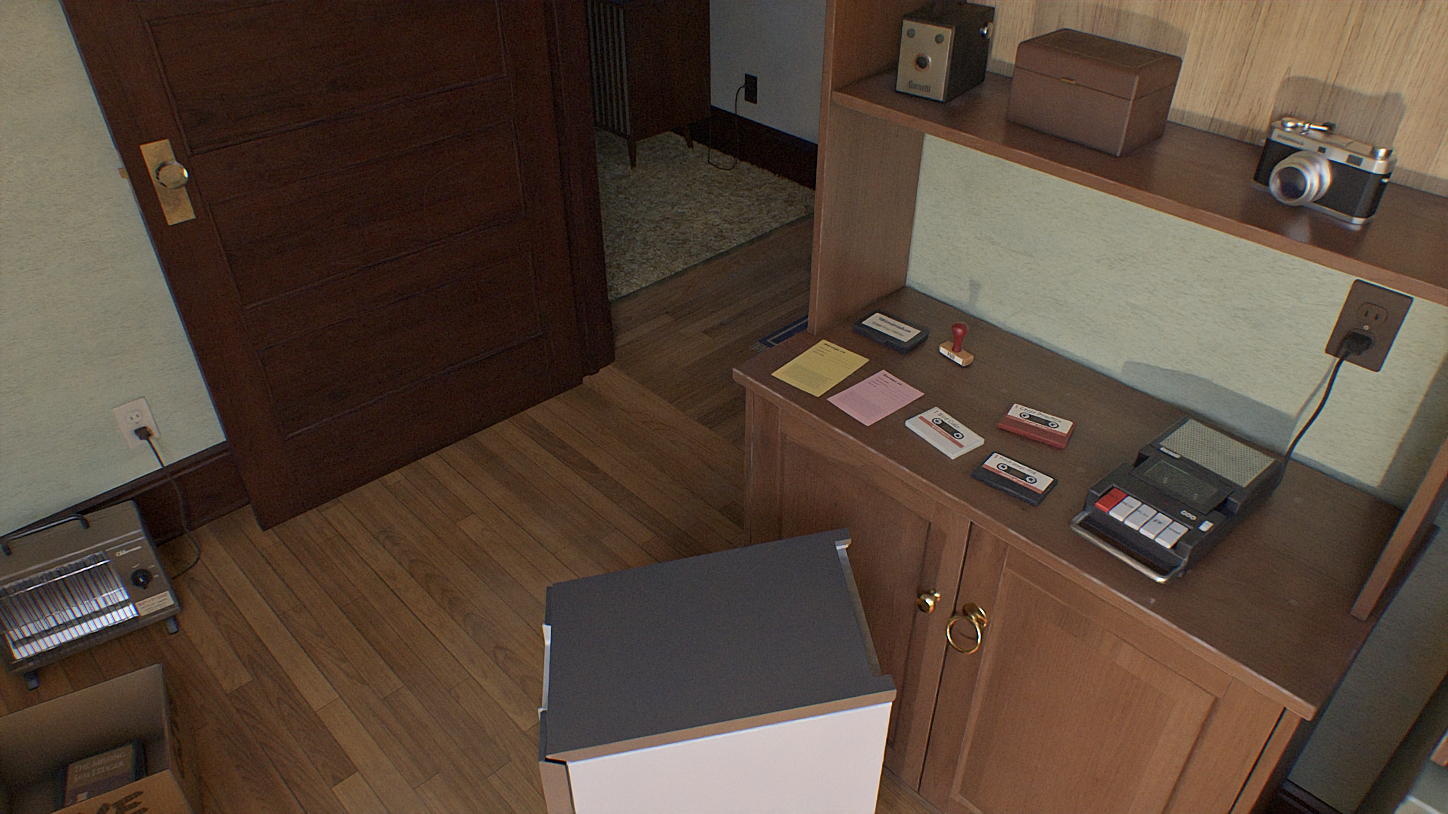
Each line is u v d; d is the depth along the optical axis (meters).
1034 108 1.311
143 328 2.200
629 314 3.301
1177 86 1.327
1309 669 1.131
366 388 2.475
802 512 1.686
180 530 2.448
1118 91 1.214
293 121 2.067
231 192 2.036
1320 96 1.209
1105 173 1.211
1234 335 1.445
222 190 2.022
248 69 1.965
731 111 4.280
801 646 1.227
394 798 1.882
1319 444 1.421
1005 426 1.484
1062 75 1.262
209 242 2.051
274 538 2.447
